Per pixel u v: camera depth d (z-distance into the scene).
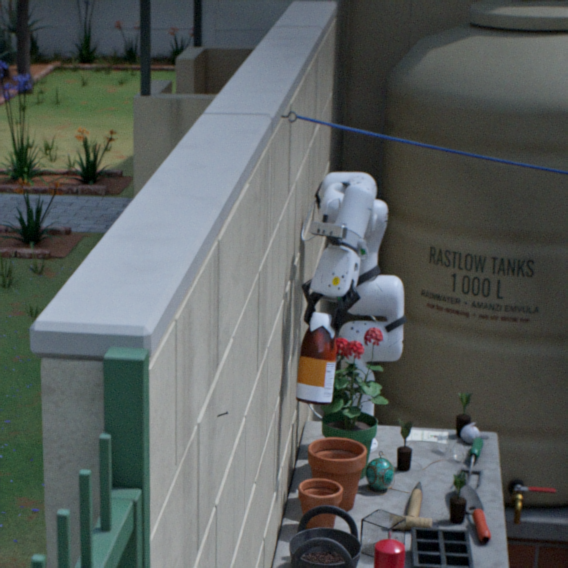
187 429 2.090
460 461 4.023
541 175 4.493
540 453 4.770
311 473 3.972
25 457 6.559
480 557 3.501
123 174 11.797
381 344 3.991
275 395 3.401
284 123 3.276
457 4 5.428
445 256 4.713
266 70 3.514
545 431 4.746
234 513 2.702
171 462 1.964
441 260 4.727
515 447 4.779
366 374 4.031
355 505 3.781
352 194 3.507
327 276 3.500
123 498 1.735
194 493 2.194
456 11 5.436
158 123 9.175
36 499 6.147
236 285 2.551
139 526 1.754
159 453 1.866
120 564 1.760
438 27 5.468
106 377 1.728
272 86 3.302
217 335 2.357
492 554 3.514
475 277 4.664
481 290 4.667
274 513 3.526
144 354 1.726
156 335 1.788
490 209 4.579
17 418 6.992
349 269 3.475
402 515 3.721
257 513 3.141
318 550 3.503
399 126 4.806
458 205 4.637
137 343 1.751
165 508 1.937
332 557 3.498
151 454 1.809
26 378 7.495
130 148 12.733
